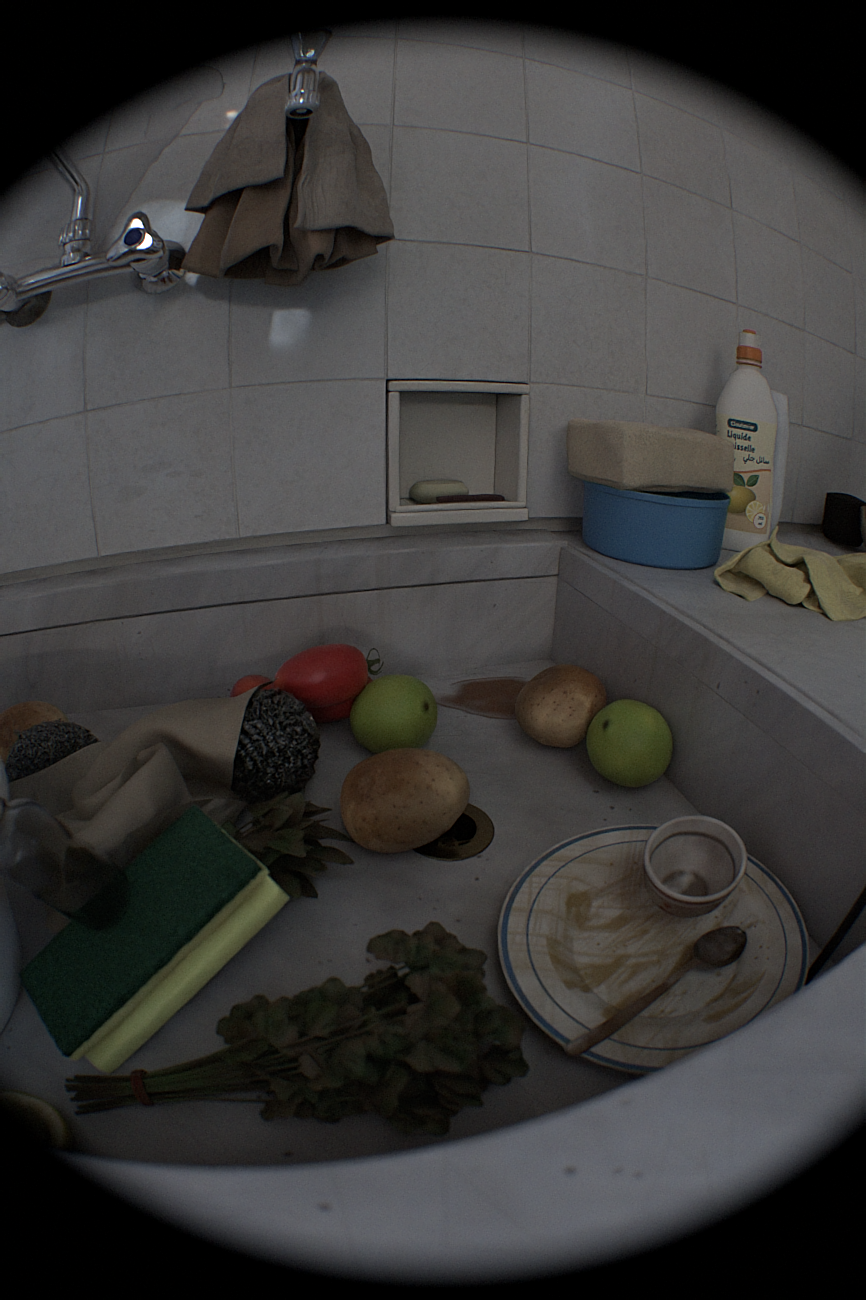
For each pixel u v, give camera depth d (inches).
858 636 15.05
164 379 18.08
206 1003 9.76
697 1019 8.92
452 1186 3.43
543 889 12.46
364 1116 7.76
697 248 20.74
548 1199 3.22
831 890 10.30
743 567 18.55
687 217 19.87
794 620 16.07
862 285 23.45
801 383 25.40
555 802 16.43
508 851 14.62
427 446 24.38
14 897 11.20
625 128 17.07
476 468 25.41
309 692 16.98
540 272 19.99
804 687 12.05
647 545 20.02
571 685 17.95
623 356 22.52
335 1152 6.95
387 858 14.35
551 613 24.17
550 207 18.65
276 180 13.07
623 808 16.06
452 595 22.59
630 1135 3.80
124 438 18.53
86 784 12.99
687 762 16.18
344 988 9.11
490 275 19.61
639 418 23.98
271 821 12.95
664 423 24.40
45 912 10.95
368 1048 7.73
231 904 9.35
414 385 20.59
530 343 21.33
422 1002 8.70
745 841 13.58
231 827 13.11
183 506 20.41
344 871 13.85
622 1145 3.70
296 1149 6.91
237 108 13.29
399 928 12.22
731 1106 3.85
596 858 13.34
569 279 20.39
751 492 22.17
